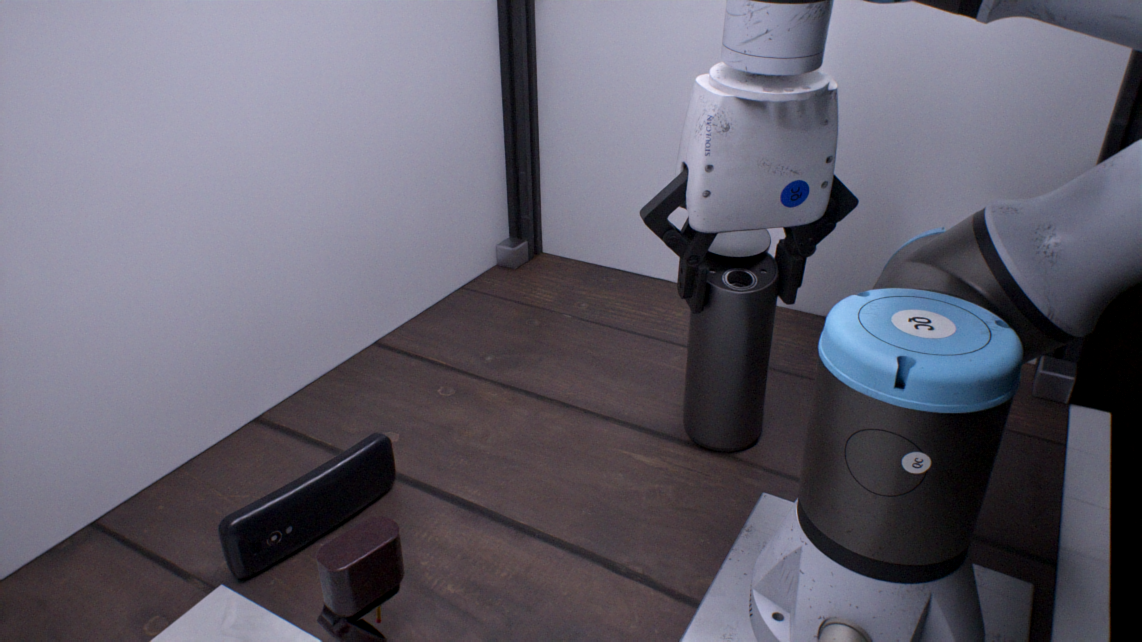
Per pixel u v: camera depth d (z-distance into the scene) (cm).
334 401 72.6
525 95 89.6
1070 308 43.7
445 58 81.1
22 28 48.1
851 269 81.6
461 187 88.3
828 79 51.3
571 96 89.7
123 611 52.1
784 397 72.1
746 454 65.1
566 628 50.3
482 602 52.2
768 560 47.9
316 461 65.1
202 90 58.9
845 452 39.9
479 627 50.5
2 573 54.6
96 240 54.7
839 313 40.6
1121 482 134.5
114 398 58.5
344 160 72.5
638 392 73.1
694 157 53.1
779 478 62.5
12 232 50.1
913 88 71.9
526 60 88.2
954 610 42.5
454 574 54.3
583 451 65.7
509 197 96.1
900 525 39.8
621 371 76.3
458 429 68.6
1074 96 66.2
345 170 72.8
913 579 41.4
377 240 78.6
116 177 54.9
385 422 69.6
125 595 53.2
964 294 44.5
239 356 67.3
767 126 51.4
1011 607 50.2
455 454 65.6
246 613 51.7
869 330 39.0
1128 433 130.7
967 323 39.5
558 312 86.8
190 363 63.4
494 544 56.7
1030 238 44.0
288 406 72.0
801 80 51.2
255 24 61.5
